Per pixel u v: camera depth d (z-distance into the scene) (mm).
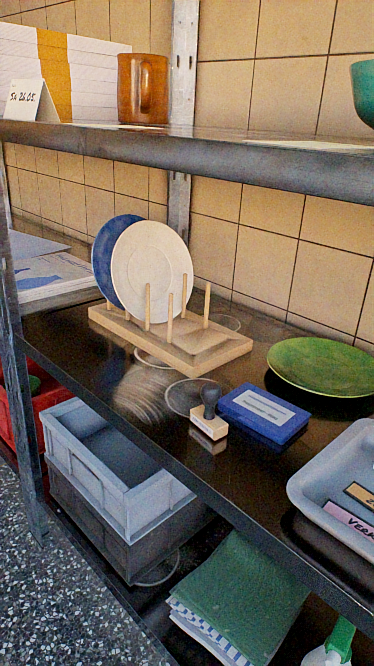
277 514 465
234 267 986
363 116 479
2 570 1015
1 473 1283
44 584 991
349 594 390
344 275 798
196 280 1084
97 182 1270
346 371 728
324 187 301
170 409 621
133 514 737
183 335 783
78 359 732
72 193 1383
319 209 798
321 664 550
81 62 846
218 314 929
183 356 715
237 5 802
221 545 803
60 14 1178
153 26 958
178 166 394
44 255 1152
